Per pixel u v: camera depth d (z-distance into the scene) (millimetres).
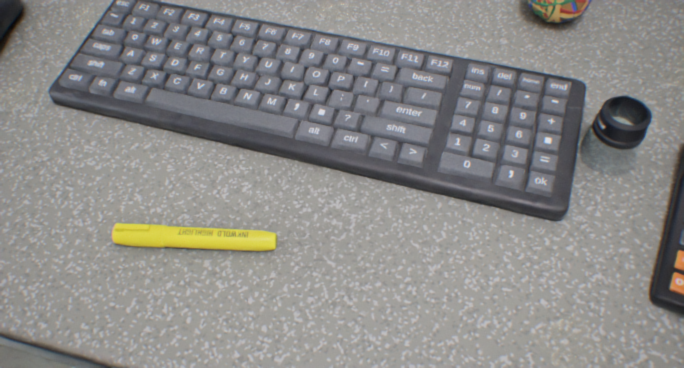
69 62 582
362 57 557
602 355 416
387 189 502
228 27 587
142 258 475
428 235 475
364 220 486
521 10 618
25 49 618
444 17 618
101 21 609
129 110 546
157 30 589
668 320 428
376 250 470
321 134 511
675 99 543
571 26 602
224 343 433
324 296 450
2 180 524
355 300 447
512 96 528
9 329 447
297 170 517
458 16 617
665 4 614
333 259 467
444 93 533
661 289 430
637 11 610
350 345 428
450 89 537
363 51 559
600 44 586
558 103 514
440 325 434
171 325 442
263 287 456
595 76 563
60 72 597
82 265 474
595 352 418
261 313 445
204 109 533
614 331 426
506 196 477
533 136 505
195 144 538
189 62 570
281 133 518
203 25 594
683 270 436
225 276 463
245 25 585
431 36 603
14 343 458
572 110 517
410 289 450
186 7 613
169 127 542
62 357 451
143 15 605
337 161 505
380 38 604
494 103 524
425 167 495
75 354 439
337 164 507
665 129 524
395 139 509
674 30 592
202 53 569
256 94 539
